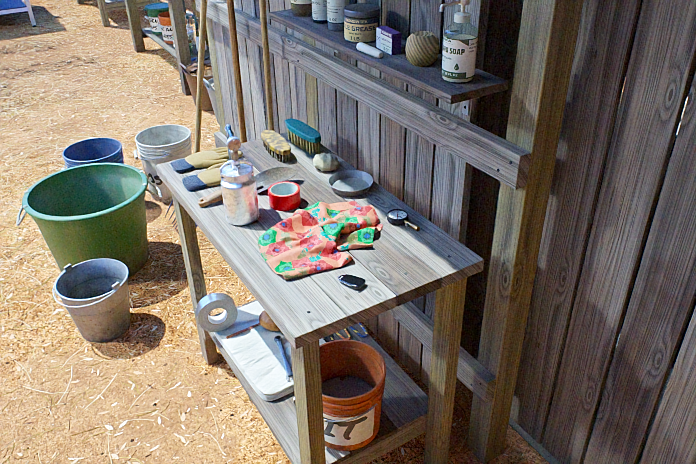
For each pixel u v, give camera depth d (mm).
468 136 1604
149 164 3498
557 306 1813
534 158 1497
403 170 1988
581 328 1755
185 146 3514
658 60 1325
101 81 5437
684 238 1396
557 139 1510
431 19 1654
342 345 1933
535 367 1981
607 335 1679
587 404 1826
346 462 1870
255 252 1655
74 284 2675
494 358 1861
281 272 1557
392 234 1717
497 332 1810
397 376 2116
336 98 2235
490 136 1562
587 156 1560
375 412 1831
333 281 1542
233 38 2610
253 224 1773
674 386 1539
